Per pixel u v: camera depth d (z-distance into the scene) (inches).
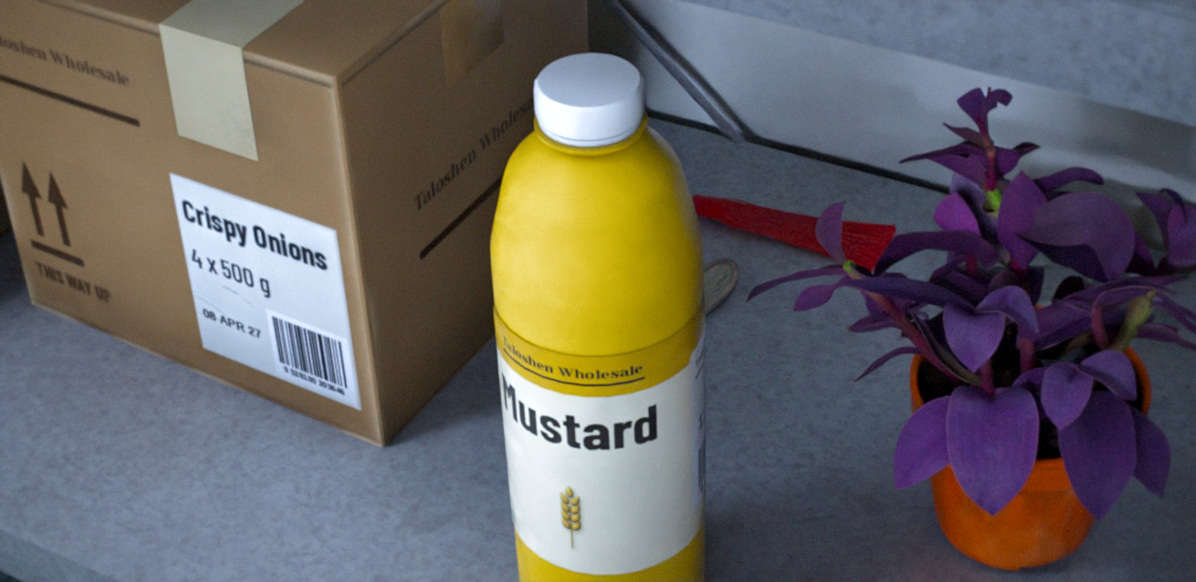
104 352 40.93
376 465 38.02
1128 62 20.29
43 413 39.46
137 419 39.25
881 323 33.91
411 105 35.62
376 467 37.98
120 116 36.99
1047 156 43.61
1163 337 34.36
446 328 39.05
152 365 40.56
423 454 38.23
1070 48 20.53
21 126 38.89
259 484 37.69
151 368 40.48
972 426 31.53
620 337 29.32
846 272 33.06
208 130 35.81
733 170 45.28
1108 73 20.48
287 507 37.18
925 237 32.05
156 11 35.33
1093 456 31.67
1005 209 31.66
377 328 36.76
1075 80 20.72
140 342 40.79
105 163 38.05
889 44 21.59
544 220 28.59
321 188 35.08
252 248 37.06
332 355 37.57
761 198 44.40
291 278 36.93
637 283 28.92
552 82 28.45
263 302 37.79
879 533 36.14
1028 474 31.40
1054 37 20.55
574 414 30.20
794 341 40.50
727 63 46.35
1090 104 42.33
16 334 41.49
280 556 36.17
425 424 38.90
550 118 28.21
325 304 36.83
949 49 21.26
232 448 38.51
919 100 44.40
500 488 37.43
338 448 38.43
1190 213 32.12
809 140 46.49
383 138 35.14
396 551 36.20
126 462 38.26
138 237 38.80
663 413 30.52
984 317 31.06
